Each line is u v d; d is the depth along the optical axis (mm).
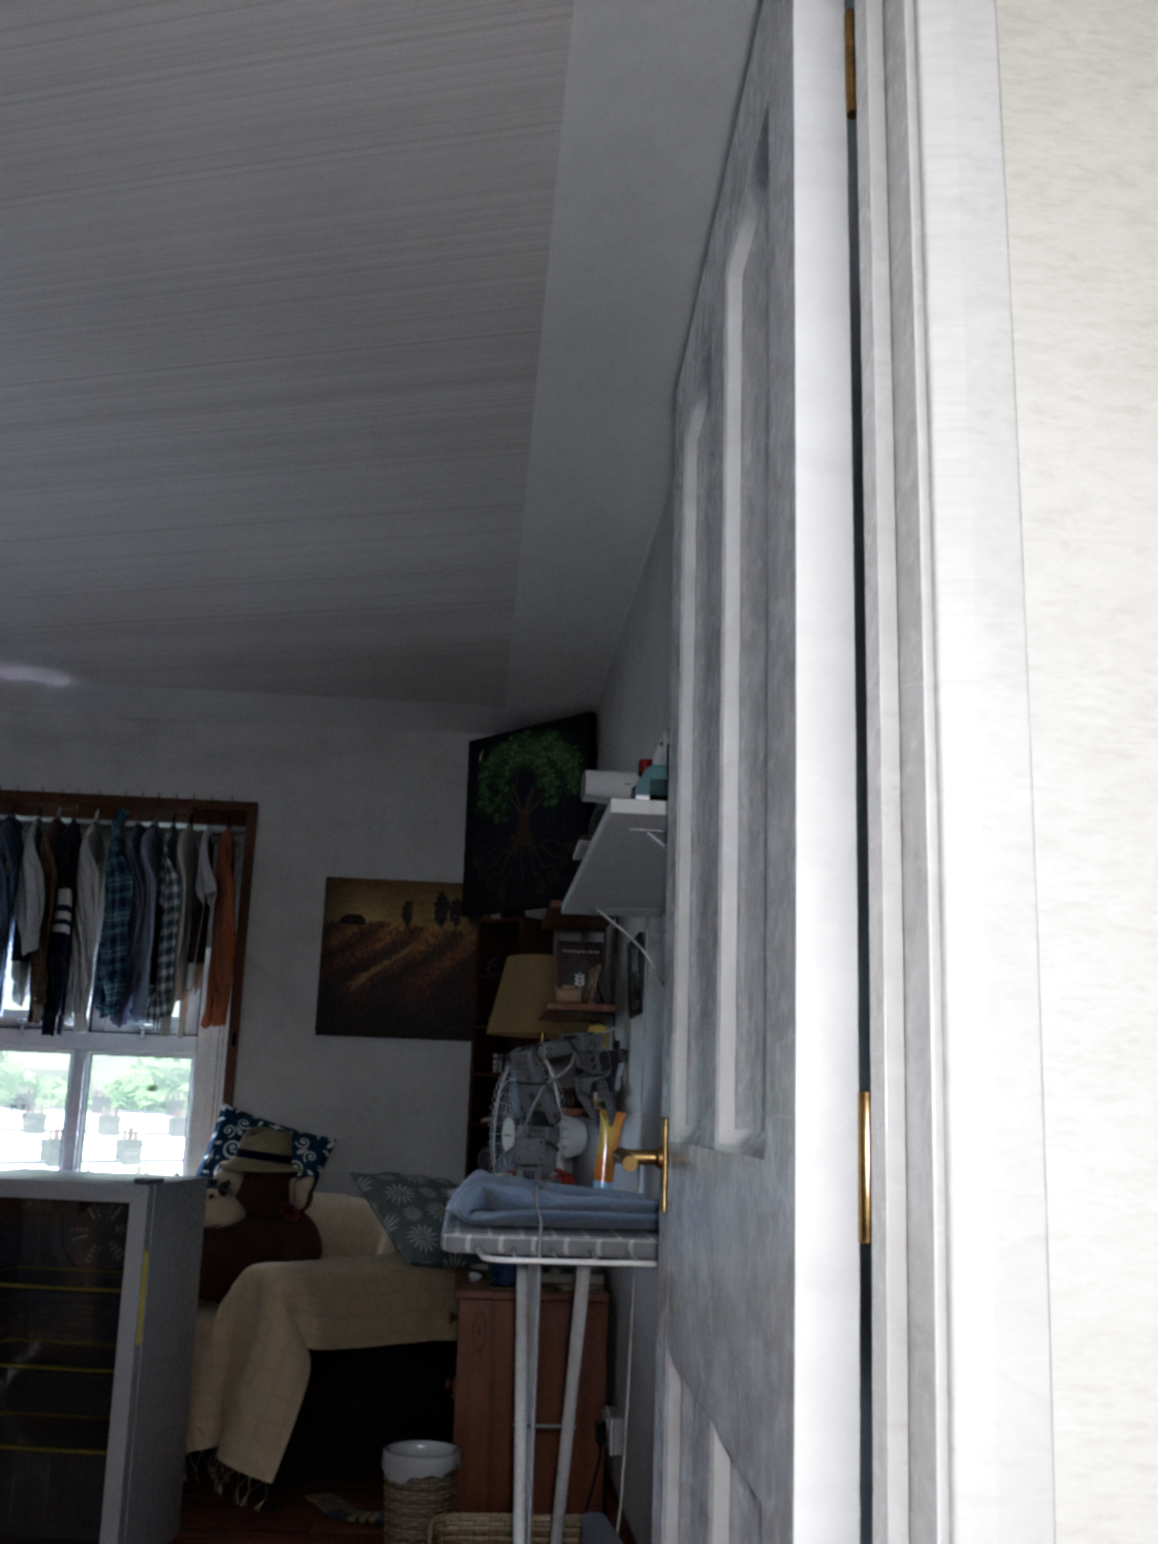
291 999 5354
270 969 5372
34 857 5139
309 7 1945
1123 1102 757
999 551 808
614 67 2041
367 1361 3880
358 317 2725
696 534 1702
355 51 2026
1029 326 859
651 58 2018
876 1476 768
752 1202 1009
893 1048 800
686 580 1700
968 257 850
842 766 917
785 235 1043
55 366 2941
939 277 849
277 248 2510
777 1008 944
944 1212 737
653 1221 2038
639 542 3711
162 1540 3237
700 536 1658
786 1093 899
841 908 896
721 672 1311
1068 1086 757
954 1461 702
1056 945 773
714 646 1368
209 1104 5624
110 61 2057
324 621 4458
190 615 4442
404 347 2829
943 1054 753
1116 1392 723
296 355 2872
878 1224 792
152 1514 3165
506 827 5317
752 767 1193
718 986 1244
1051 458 840
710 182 2276
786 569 982
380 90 2105
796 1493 817
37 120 2188
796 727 922
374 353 2855
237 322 2755
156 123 2190
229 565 4016
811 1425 826
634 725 3903
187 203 2388
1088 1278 735
